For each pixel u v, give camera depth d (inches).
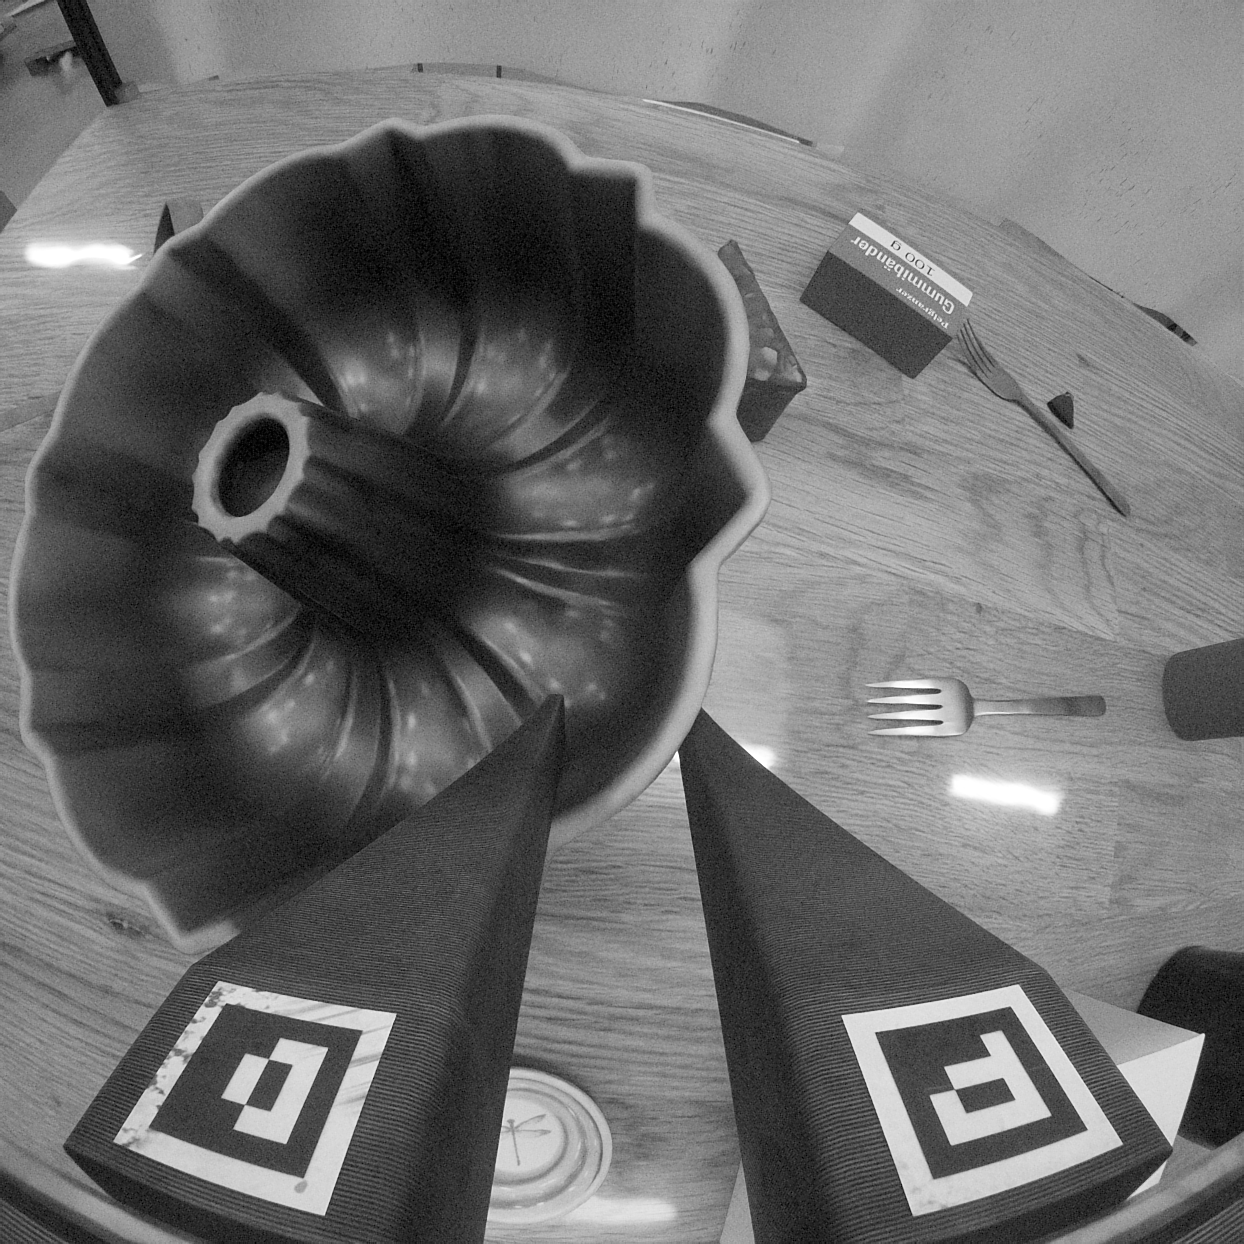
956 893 11.72
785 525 12.85
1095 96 11.42
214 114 13.30
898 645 12.70
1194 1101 8.53
